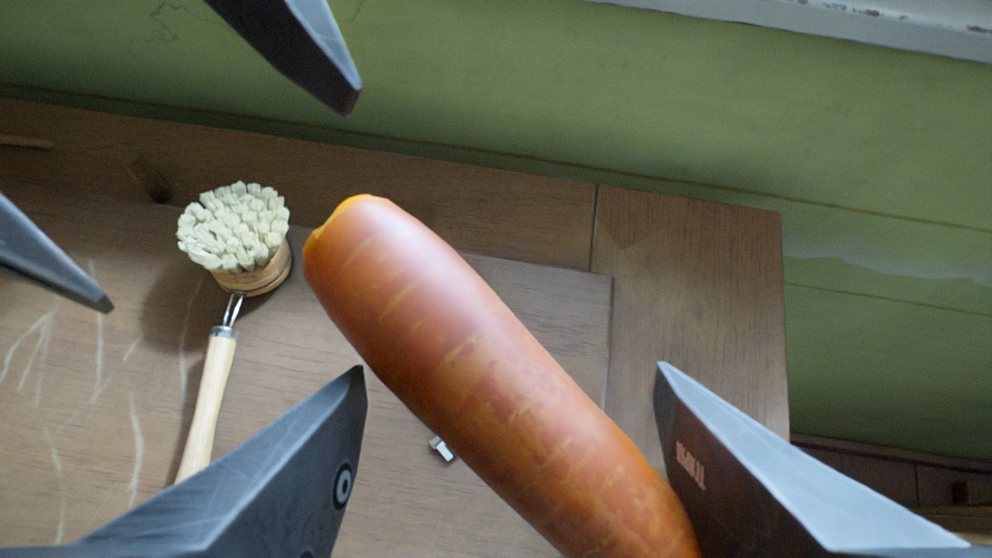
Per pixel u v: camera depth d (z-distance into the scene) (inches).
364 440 14.02
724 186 19.00
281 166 17.73
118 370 14.49
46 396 14.19
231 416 14.15
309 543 3.88
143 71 18.29
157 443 13.85
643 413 15.19
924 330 25.78
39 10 16.52
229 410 14.20
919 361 28.84
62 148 17.79
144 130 18.11
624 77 15.56
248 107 19.15
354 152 17.99
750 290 16.58
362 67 16.73
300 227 16.15
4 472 13.49
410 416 14.27
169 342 14.80
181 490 3.23
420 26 15.08
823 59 14.00
